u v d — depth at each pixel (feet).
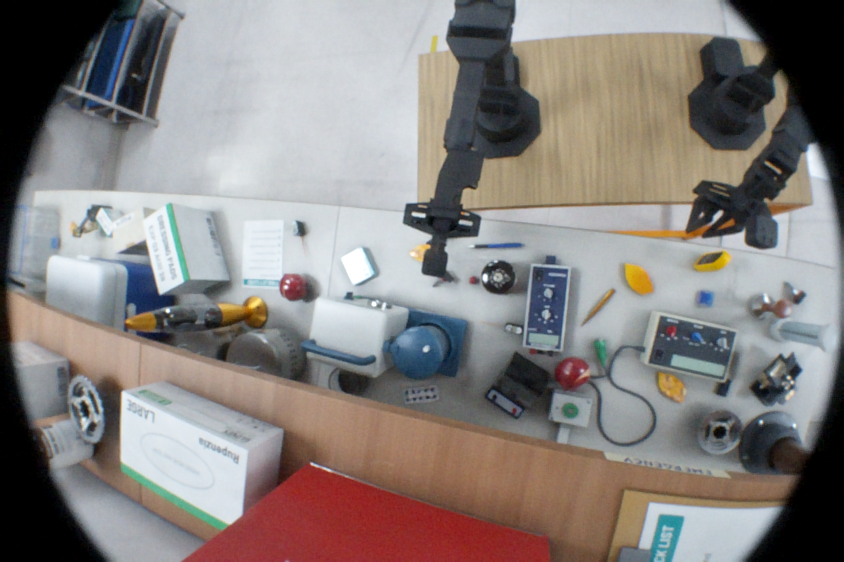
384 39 6.343
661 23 5.142
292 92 6.839
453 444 1.262
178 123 7.632
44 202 4.700
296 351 3.316
